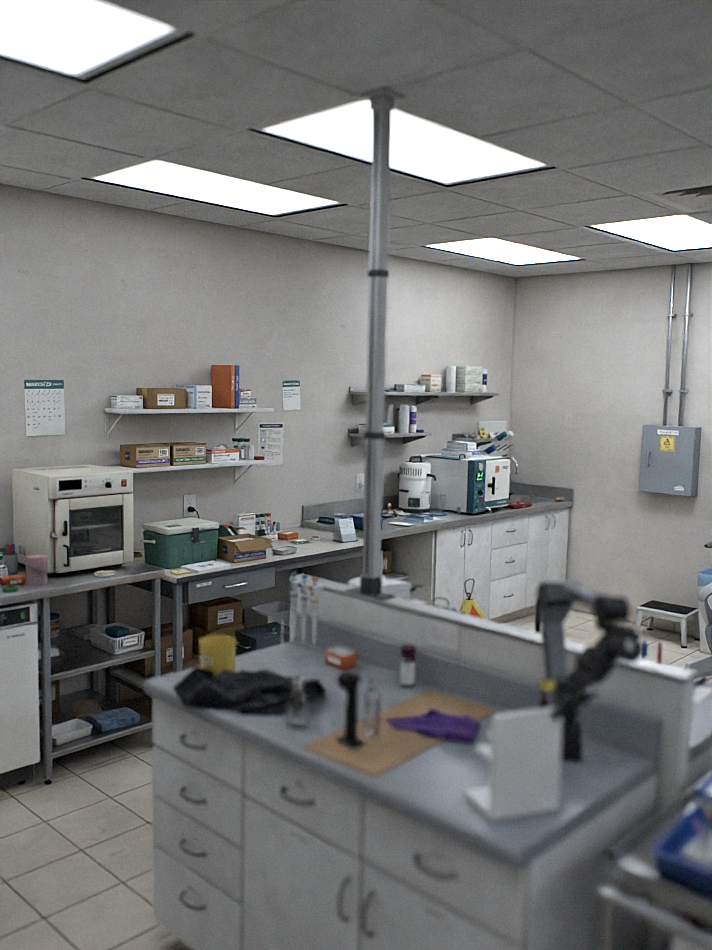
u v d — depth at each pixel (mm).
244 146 3352
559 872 1841
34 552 4056
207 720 2422
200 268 4977
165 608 5008
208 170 3750
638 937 2171
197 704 2427
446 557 5888
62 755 3908
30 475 4036
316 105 2836
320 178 3855
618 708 2225
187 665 4674
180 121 3043
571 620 6758
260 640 4762
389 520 5809
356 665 2824
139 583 4554
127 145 3373
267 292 5350
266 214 4793
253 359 5317
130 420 4734
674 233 5098
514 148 3298
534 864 1761
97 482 4057
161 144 3348
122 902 3007
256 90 2701
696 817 1898
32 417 4328
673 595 6479
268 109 2888
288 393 5545
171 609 5039
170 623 4946
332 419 5854
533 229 4999
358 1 2054
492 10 2087
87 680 4683
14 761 3741
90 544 4384
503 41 2273
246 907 2390
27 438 4321
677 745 2136
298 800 2209
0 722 3680
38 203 4257
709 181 3755
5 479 4258
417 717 2381
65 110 2945
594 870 1960
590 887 1953
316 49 2357
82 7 2148
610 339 6707
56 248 4344
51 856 3285
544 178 3766
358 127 3111
